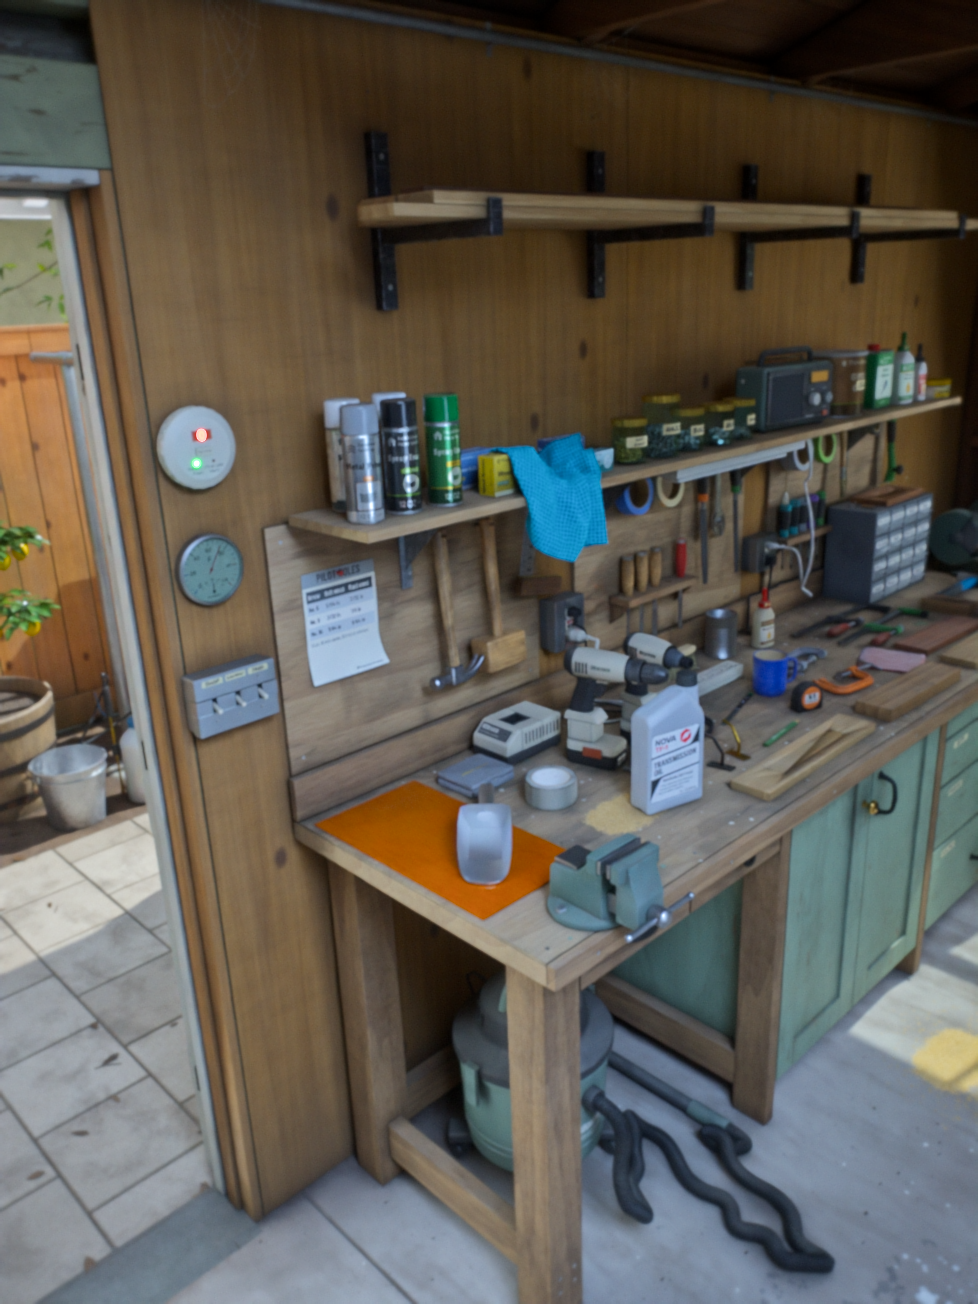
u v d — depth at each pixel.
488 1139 2.226
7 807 3.971
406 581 2.115
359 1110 2.290
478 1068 2.141
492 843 1.893
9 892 3.525
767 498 3.026
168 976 3.052
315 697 2.022
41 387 4.435
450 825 1.993
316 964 2.188
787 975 2.340
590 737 2.207
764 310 2.825
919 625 3.018
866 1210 2.200
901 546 3.287
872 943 2.680
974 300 3.726
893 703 2.399
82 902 3.448
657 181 2.412
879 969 2.732
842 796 2.361
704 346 2.671
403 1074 2.273
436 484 1.875
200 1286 2.091
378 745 2.148
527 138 2.110
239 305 1.748
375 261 1.909
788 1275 2.064
